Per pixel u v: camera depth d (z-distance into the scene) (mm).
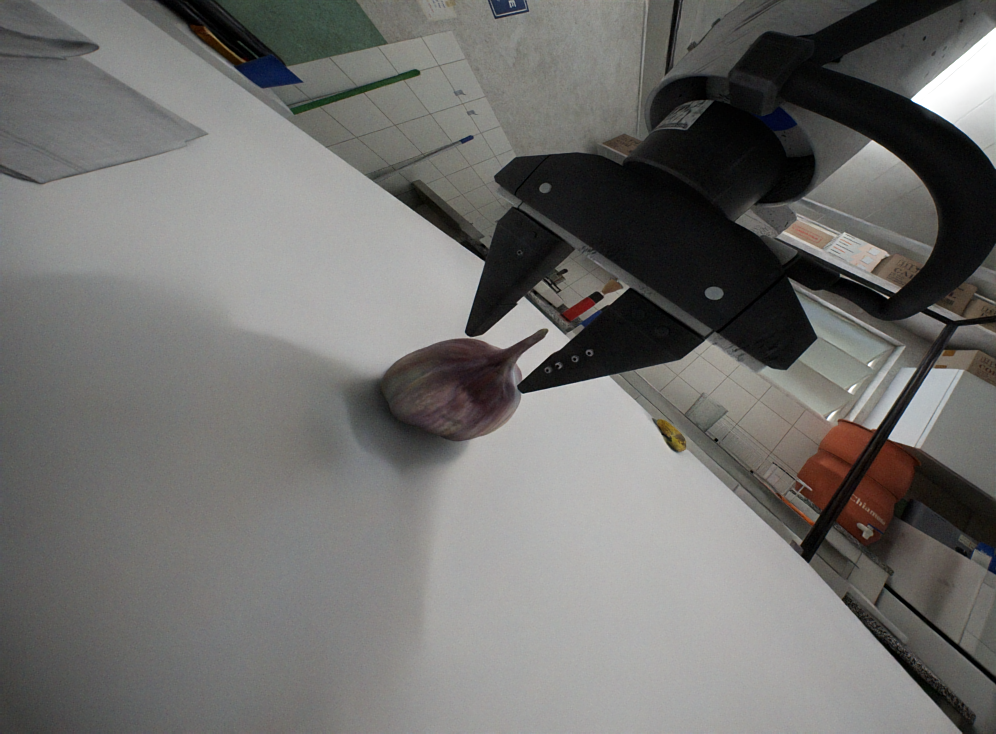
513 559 81
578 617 81
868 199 1598
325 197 245
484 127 1566
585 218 96
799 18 56
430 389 87
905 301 64
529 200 105
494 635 62
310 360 87
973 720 543
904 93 65
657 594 118
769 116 96
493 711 52
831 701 151
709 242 80
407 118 1298
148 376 55
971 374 1122
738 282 76
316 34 944
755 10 62
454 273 394
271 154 235
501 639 62
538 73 1524
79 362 50
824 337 1591
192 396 58
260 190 162
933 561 796
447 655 53
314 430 70
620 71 1859
